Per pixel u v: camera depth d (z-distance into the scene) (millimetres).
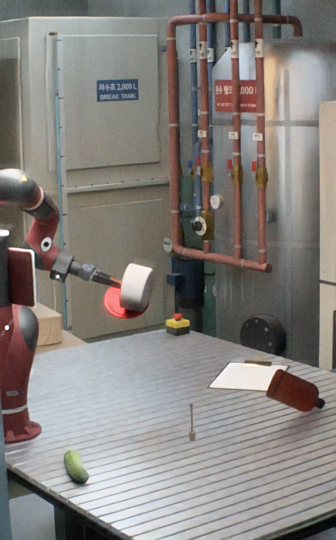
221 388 3487
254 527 2402
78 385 3564
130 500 2579
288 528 2401
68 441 3014
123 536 2397
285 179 4656
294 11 5561
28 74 5868
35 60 5862
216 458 2855
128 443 2992
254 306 4847
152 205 6493
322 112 4257
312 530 2463
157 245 6562
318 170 4634
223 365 3768
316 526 2479
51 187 6058
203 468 2789
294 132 4607
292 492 2599
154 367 3764
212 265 6448
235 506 2526
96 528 2516
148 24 6292
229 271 4938
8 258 2980
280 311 4788
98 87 6125
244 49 4734
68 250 6157
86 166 6160
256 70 4453
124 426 3138
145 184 6423
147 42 6287
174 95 4952
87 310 6316
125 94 6248
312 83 4555
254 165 4509
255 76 4623
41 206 3234
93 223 6250
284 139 4623
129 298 3315
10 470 2867
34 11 6893
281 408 3267
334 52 4608
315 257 4712
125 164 6327
